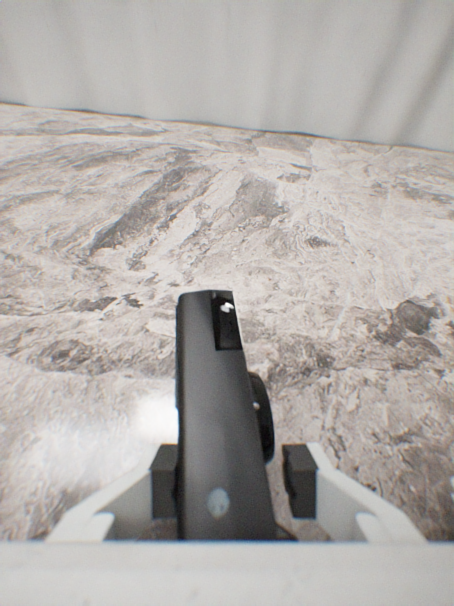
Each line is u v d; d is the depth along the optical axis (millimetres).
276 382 174
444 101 489
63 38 444
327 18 412
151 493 79
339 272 255
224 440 85
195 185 351
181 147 437
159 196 324
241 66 456
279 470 141
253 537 70
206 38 436
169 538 120
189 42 441
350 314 220
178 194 331
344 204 350
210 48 445
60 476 131
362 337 205
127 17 411
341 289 239
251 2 394
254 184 367
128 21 414
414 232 317
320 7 402
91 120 489
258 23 411
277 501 132
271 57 444
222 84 481
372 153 497
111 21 424
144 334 190
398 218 337
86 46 443
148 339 188
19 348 175
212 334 112
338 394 172
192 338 110
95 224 274
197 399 93
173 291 221
